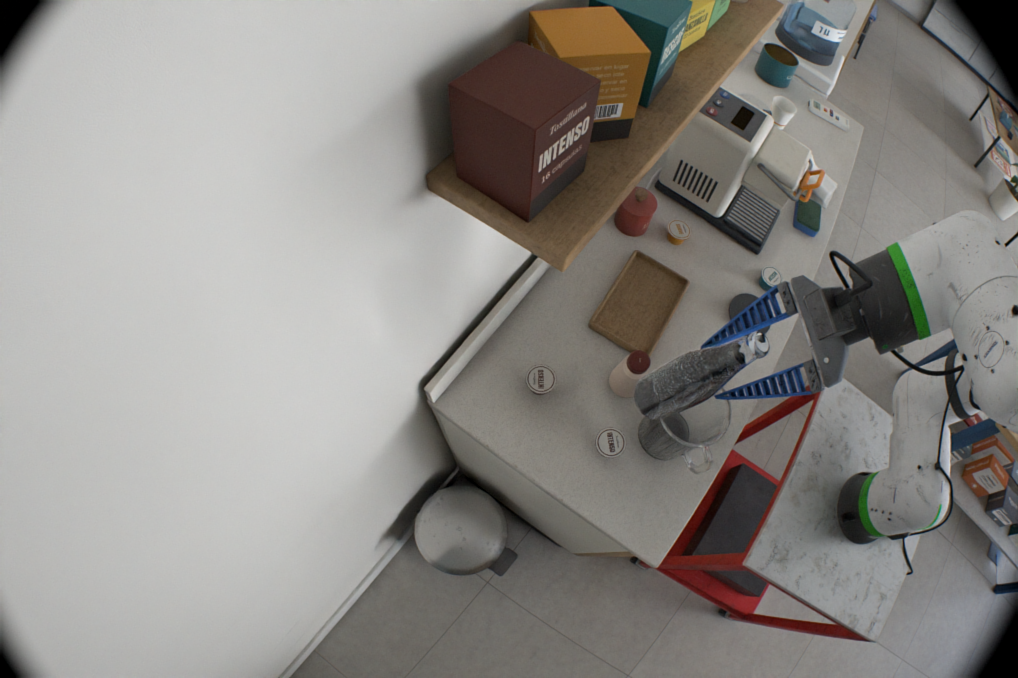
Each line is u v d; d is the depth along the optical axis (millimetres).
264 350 457
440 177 508
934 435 654
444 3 353
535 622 1575
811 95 1288
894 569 795
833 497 864
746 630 1530
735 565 873
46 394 244
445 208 591
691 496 859
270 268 398
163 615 529
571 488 869
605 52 411
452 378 928
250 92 270
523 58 405
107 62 170
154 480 400
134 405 334
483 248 762
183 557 513
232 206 321
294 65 284
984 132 2479
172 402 375
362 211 461
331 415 665
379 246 524
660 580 1619
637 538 834
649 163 523
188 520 486
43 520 277
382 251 535
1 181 150
